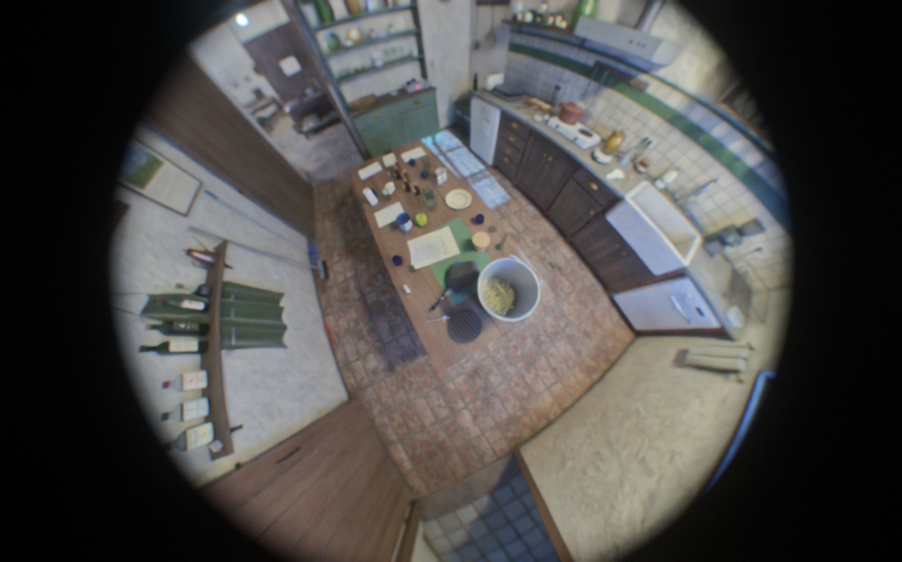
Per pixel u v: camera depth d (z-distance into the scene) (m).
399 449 1.138
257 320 0.866
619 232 1.146
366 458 0.919
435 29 1.453
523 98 1.591
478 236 0.931
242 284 0.821
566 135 1.227
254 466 0.393
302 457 0.592
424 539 0.774
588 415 0.982
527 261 0.967
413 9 1.154
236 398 0.544
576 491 0.547
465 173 2.318
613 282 1.398
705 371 0.575
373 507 0.664
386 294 1.709
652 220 1.101
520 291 0.830
